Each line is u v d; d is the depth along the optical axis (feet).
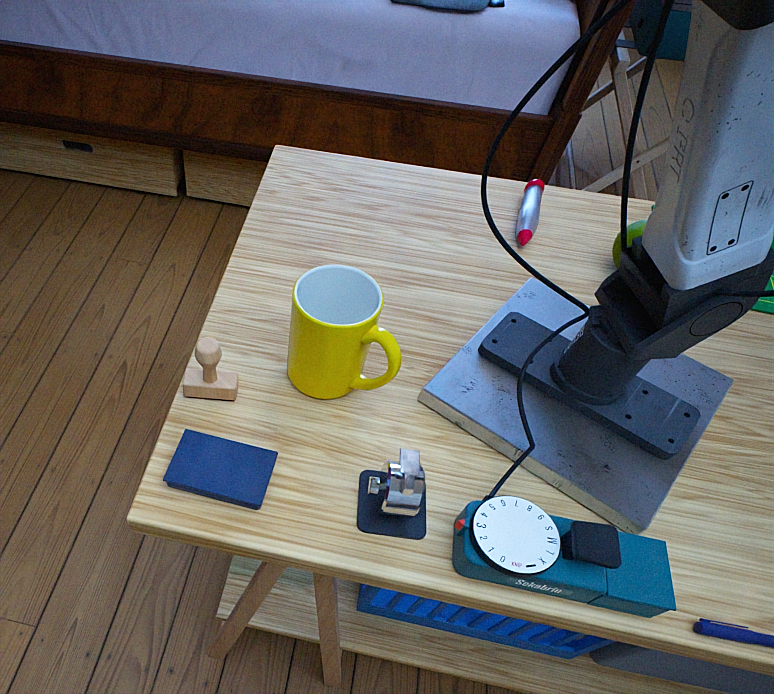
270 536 1.431
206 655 3.725
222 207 6.285
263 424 1.614
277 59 4.756
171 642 3.764
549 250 2.053
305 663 3.713
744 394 1.715
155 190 6.239
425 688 3.648
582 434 1.547
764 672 1.350
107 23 4.817
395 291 1.919
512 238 2.084
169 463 1.538
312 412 1.641
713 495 1.525
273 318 1.838
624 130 5.331
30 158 6.252
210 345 1.482
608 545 1.257
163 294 5.513
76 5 4.755
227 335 1.793
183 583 3.980
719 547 1.444
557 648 2.983
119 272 5.665
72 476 4.415
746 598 1.374
